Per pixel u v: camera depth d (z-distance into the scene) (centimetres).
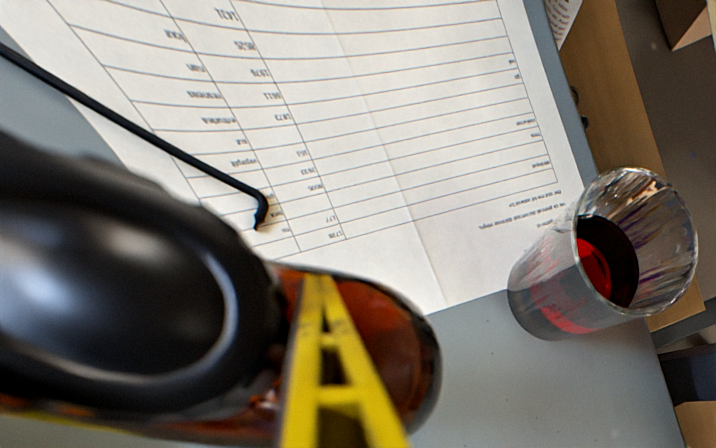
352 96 26.1
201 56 24.1
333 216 26.1
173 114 23.8
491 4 28.4
